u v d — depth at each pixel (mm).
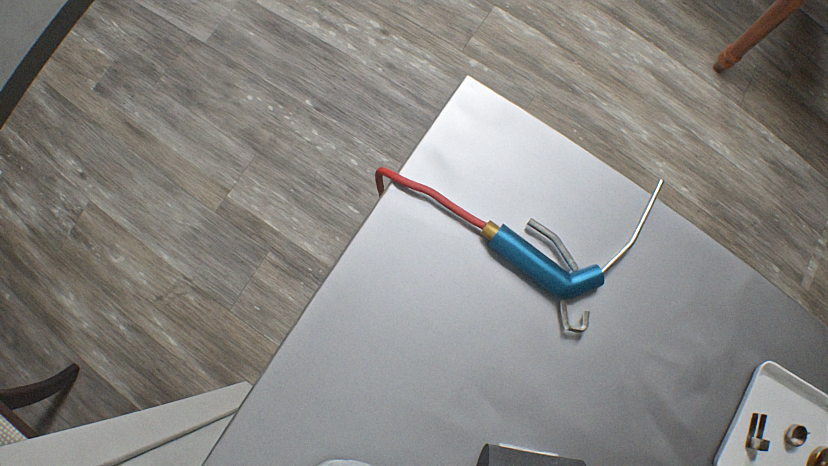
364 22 1554
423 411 529
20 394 1099
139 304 1399
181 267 1420
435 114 1509
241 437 519
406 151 1489
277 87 1513
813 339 549
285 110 1502
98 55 1524
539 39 1559
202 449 822
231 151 1478
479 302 549
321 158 1480
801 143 1533
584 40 1564
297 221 1449
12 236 1418
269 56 1530
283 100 1507
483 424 528
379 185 623
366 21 1555
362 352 537
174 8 1555
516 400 533
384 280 550
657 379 539
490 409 531
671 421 531
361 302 546
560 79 1539
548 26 1568
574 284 529
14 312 1379
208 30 1542
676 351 544
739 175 1506
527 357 540
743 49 1391
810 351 546
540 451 519
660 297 554
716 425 530
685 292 555
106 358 1369
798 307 555
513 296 551
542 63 1546
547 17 1574
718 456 510
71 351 1368
